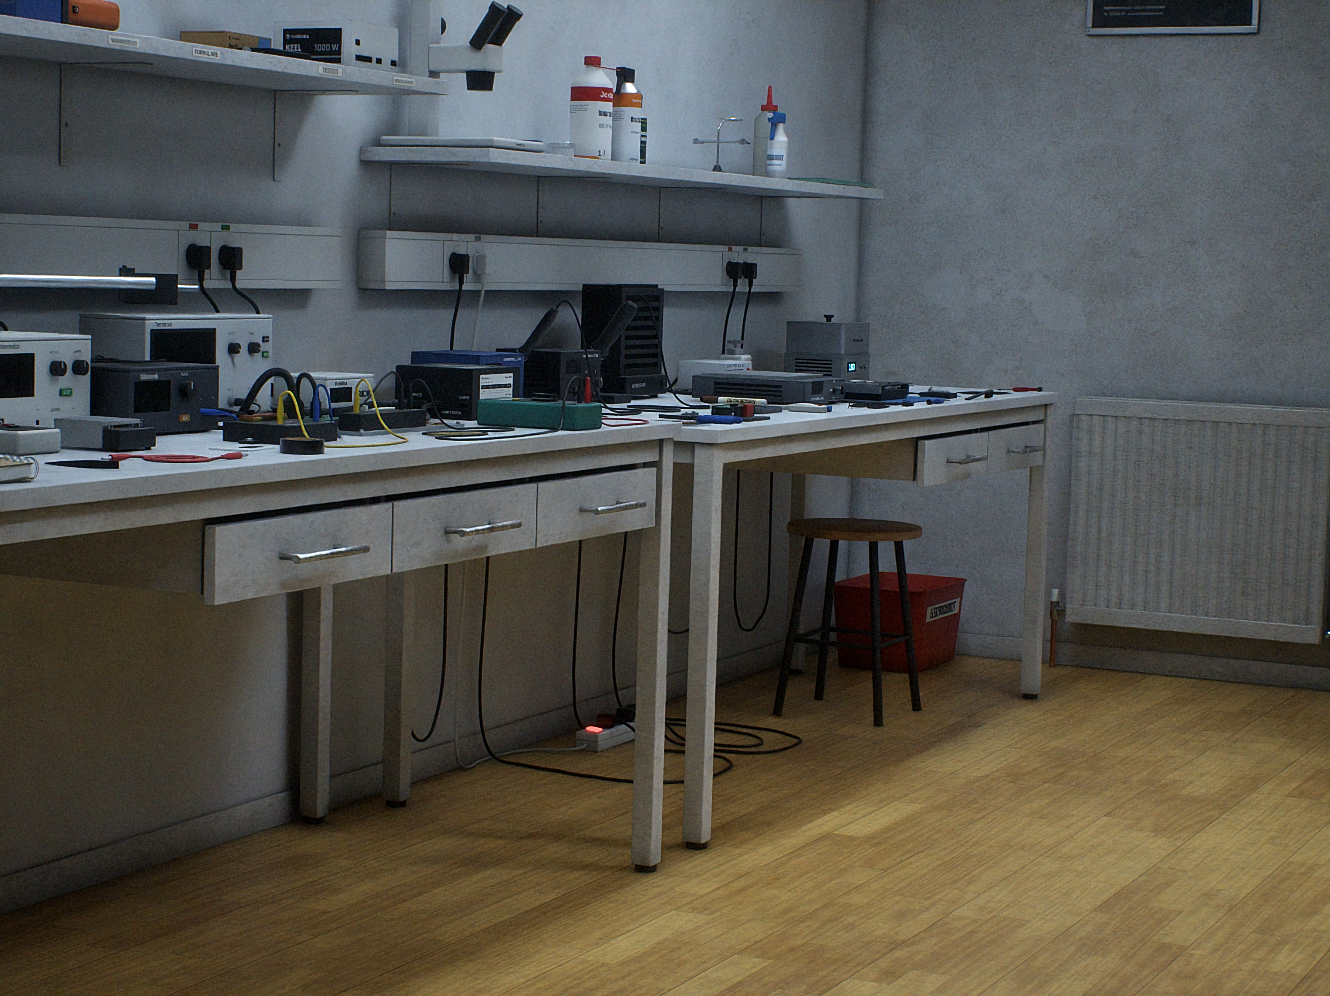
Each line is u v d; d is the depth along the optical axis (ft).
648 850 14.544
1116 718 20.104
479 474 12.550
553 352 16.613
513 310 17.685
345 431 12.591
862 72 23.142
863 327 21.177
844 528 19.548
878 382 18.896
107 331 13.100
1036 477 20.737
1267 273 21.764
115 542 10.853
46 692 13.478
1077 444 22.276
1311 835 16.079
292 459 11.047
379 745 16.492
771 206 21.518
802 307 22.260
